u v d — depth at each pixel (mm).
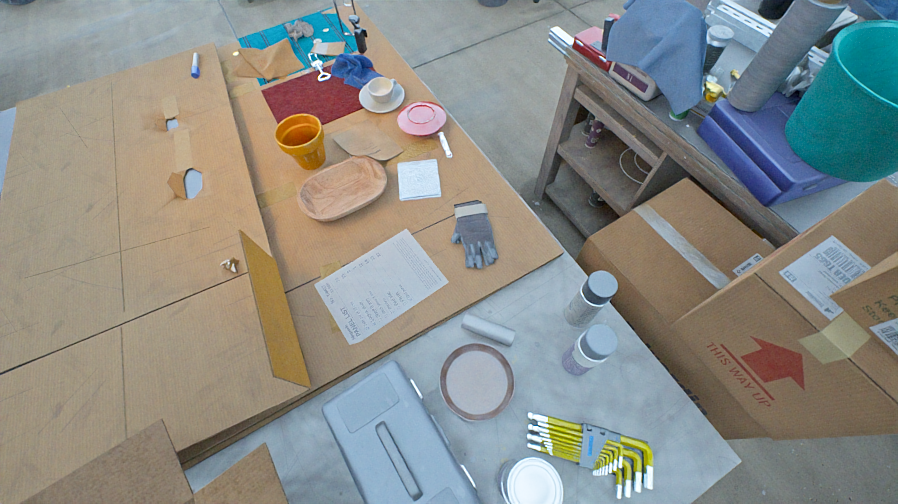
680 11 1055
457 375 886
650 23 1103
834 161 907
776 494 1464
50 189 1132
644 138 1379
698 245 1015
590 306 810
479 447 815
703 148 1156
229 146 1187
